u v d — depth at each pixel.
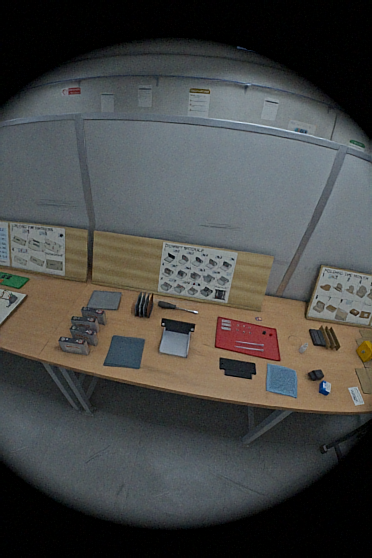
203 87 2.660
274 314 1.222
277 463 1.298
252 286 1.207
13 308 1.099
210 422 1.515
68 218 1.251
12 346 0.942
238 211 1.062
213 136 0.872
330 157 0.826
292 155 0.858
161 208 1.121
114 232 1.261
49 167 1.066
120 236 1.227
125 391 1.655
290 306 1.282
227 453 1.355
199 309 1.215
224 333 1.093
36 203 1.217
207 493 1.164
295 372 0.937
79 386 1.238
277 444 1.399
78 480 1.162
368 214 0.932
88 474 1.200
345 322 1.180
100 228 1.259
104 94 2.877
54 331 1.032
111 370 0.904
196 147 0.912
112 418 1.491
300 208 0.993
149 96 2.831
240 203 1.035
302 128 2.741
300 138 0.806
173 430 1.460
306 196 0.953
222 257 1.185
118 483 1.180
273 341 1.071
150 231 1.217
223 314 1.198
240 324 1.145
